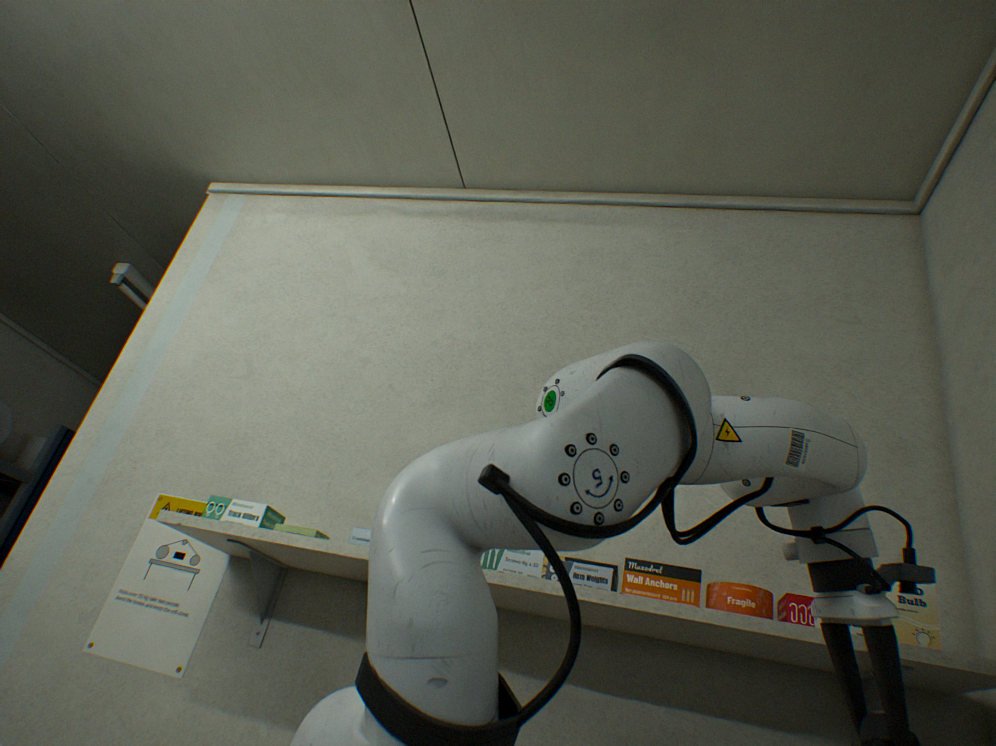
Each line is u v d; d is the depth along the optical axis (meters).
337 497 1.224
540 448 0.376
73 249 2.226
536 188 1.510
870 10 1.016
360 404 1.320
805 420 0.568
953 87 1.095
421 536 0.418
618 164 1.396
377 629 0.388
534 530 0.362
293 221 1.629
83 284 2.448
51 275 2.438
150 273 2.262
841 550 0.642
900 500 1.046
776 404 0.574
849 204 1.338
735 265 1.330
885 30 1.037
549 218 1.484
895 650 0.599
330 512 1.211
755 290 1.292
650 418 0.418
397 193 1.591
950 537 1.006
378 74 1.320
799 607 0.843
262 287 1.533
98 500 1.314
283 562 1.139
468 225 1.517
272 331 1.459
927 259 1.250
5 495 2.981
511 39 1.189
